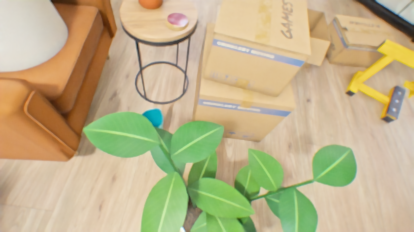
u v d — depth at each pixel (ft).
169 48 4.963
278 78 2.572
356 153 4.012
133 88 4.279
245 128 3.492
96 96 4.098
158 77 4.486
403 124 4.480
